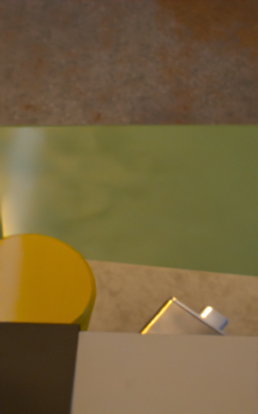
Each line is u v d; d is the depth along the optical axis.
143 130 0.865
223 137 0.875
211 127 0.879
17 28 1.332
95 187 0.820
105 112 1.268
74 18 1.360
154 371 0.146
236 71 1.349
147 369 0.146
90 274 0.386
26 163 0.824
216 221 0.819
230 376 0.145
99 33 1.350
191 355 0.151
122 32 1.358
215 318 0.473
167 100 1.297
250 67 1.357
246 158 0.865
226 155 0.863
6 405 0.126
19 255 0.386
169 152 0.855
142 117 1.273
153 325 0.450
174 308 0.457
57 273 0.384
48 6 1.366
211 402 0.138
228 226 0.818
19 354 0.144
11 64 1.291
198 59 1.351
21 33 1.327
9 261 0.384
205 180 0.843
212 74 1.338
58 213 0.799
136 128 0.865
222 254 0.800
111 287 0.495
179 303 0.460
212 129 0.878
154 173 0.839
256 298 0.504
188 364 0.148
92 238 0.790
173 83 1.317
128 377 0.144
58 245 0.392
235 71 1.348
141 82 1.309
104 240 0.790
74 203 0.807
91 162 0.835
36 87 1.275
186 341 0.155
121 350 0.151
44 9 1.361
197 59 1.350
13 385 0.133
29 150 0.832
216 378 0.144
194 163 0.852
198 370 0.146
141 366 0.147
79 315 0.374
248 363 0.149
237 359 0.150
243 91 1.328
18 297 0.375
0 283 0.377
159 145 0.858
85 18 1.363
